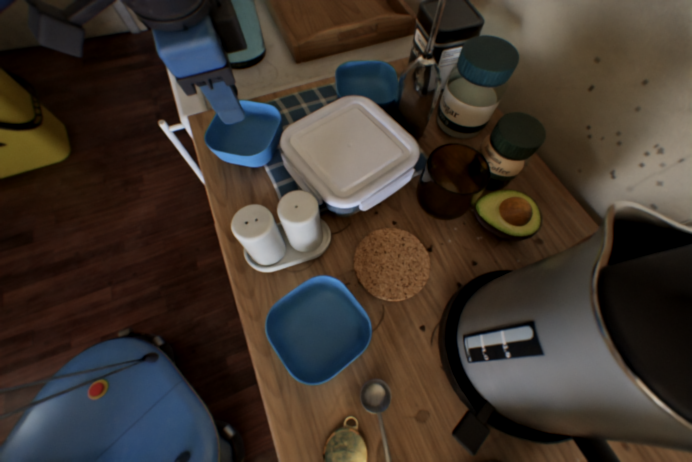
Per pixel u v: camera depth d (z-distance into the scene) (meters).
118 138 1.554
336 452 0.306
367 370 0.346
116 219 1.361
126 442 0.796
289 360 0.327
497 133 0.377
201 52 0.256
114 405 0.829
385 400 0.328
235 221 0.320
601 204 0.439
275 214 0.427
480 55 0.393
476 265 0.403
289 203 0.331
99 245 1.307
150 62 1.797
